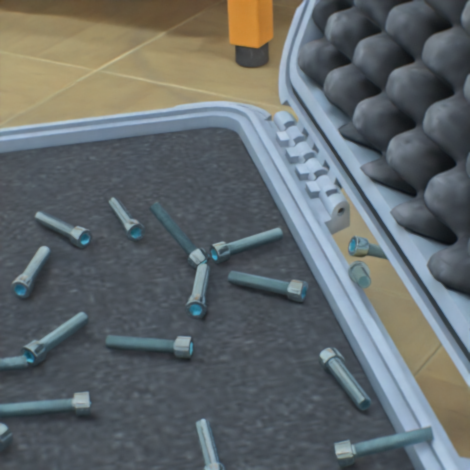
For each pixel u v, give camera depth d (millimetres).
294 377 573
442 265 565
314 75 762
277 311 620
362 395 546
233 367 581
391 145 632
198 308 616
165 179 743
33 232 695
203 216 704
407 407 540
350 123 714
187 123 800
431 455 512
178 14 1445
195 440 538
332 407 554
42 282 650
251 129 781
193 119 800
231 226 693
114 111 1221
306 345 595
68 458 530
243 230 689
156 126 797
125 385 572
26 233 694
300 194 700
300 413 551
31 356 588
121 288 643
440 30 652
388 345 580
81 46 1371
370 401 546
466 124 592
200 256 648
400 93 639
